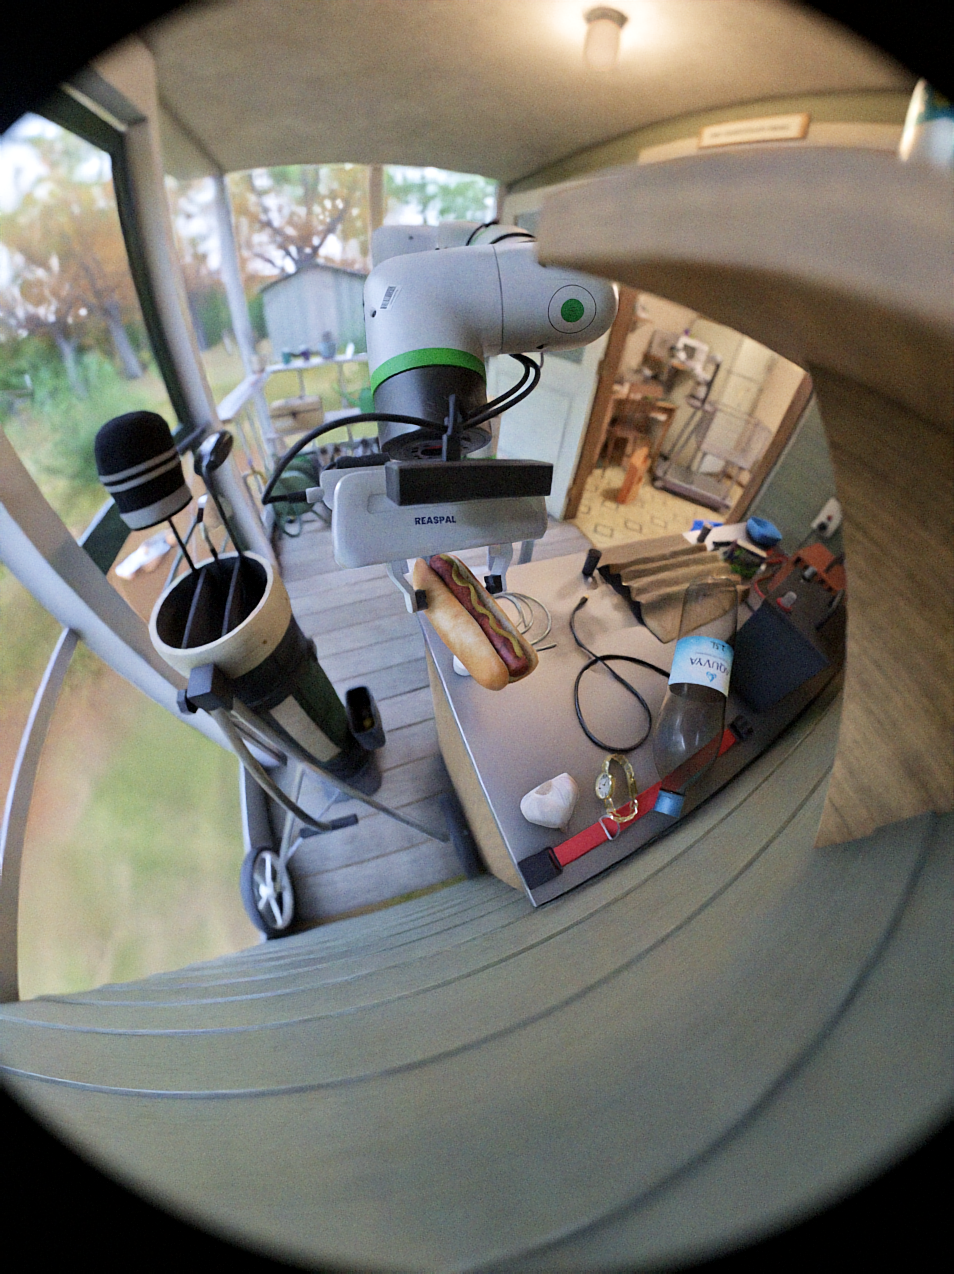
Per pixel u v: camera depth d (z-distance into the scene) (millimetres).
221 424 1074
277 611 485
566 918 220
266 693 520
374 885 860
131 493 328
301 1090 59
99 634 412
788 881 104
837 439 83
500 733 416
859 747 94
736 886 132
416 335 203
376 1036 108
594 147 831
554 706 447
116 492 318
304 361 1931
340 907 796
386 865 908
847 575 93
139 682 531
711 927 109
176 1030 95
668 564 643
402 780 1106
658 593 579
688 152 562
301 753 664
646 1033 63
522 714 436
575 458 1913
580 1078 53
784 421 822
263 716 555
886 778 82
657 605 577
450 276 192
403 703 1307
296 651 568
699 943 102
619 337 1387
